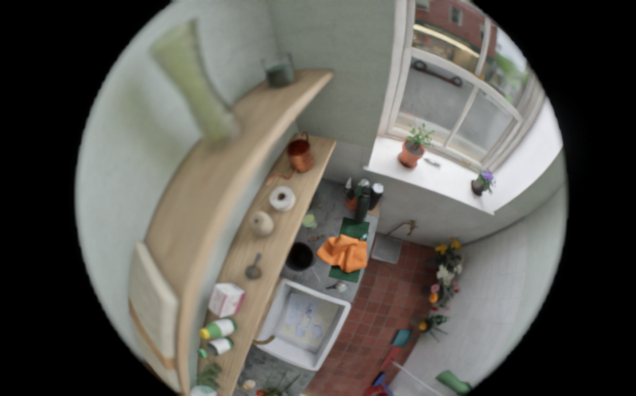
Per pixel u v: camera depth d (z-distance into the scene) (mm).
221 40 177
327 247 890
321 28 269
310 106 595
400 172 786
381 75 369
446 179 739
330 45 324
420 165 798
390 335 1160
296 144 588
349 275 816
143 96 91
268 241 496
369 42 277
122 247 99
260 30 250
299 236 956
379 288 1477
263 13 201
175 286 128
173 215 184
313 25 262
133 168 128
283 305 915
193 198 195
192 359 190
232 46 218
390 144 887
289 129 678
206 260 166
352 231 937
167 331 72
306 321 869
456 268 985
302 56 384
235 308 362
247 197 544
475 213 705
